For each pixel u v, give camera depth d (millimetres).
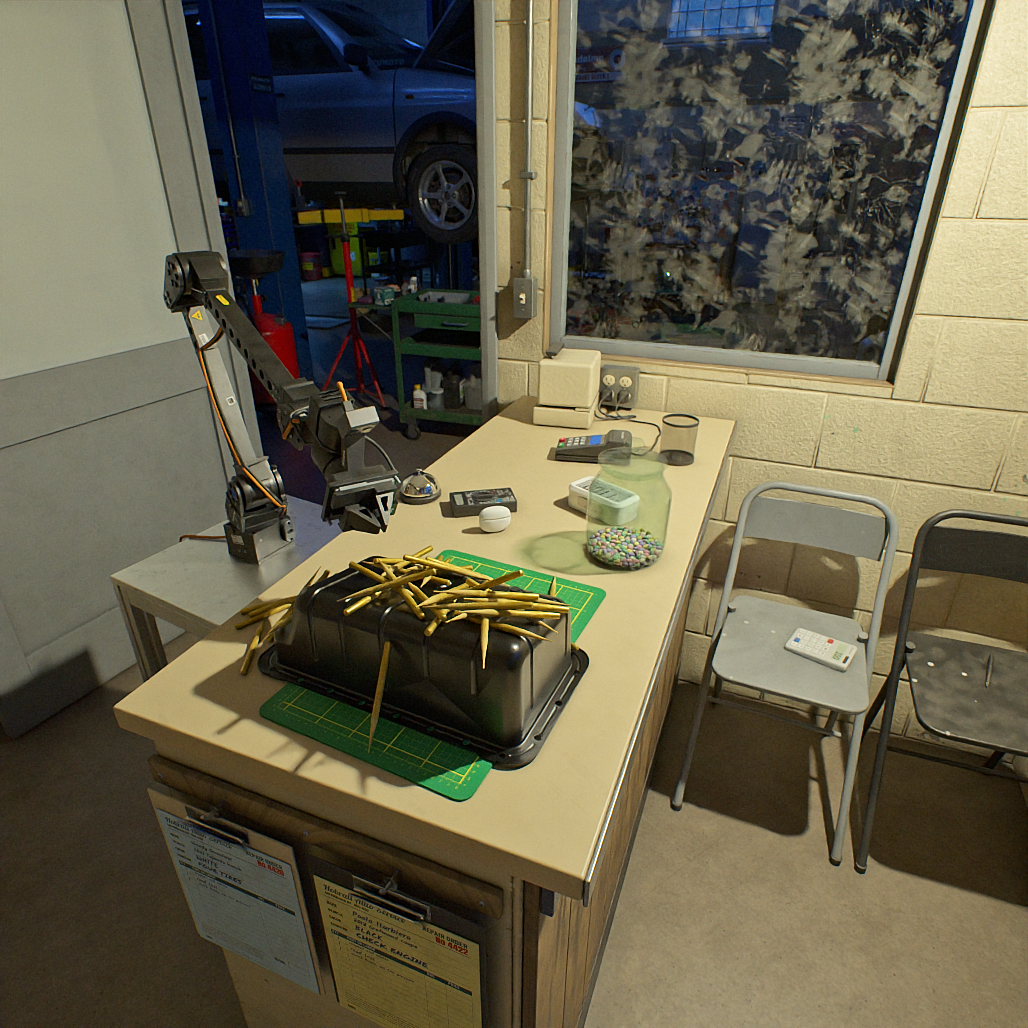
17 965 1435
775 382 1727
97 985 1400
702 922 1520
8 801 1807
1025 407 1546
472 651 733
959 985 1403
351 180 4952
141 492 2199
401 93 4557
